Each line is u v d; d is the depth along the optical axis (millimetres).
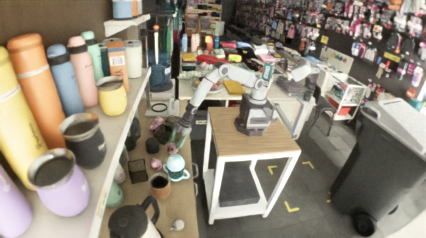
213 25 8717
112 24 790
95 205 287
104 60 658
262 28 6897
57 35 444
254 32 6938
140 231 439
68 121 335
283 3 5297
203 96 917
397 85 2246
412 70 1898
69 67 406
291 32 4794
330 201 1763
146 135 1113
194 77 2353
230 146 1129
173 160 797
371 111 1290
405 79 2101
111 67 581
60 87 400
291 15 4883
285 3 5107
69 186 233
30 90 281
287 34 5439
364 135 1354
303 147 2536
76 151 311
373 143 1274
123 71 607
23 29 302
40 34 367
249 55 3126
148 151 973
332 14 3531
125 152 875
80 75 488
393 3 1953
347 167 1601
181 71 2559
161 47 1777
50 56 355
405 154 1011
